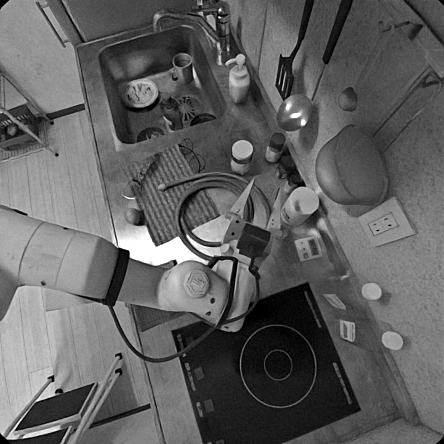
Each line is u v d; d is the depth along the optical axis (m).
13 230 0.282
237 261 0.406
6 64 1.401
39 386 1.347
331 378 0.599
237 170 0.727
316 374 0.602
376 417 0.575
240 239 0.375
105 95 0.859
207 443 0.563
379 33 0.340
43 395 1.333
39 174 1.727
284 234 0.665
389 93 0.358
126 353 1.393
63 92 1.697
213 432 0.569
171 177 0.759
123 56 0.987
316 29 0.462
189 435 0.572
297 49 0.496
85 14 0.864
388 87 0.356
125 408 1.314
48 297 0.829
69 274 0.298
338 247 0.640
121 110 1.009
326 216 0.664
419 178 0.356
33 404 1.107
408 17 0.286
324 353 0.615
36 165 1.748
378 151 0.385
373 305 0.578
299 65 0.557
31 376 1.361
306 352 0.616
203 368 0.610
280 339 0.626
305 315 0.642
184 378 0.604
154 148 0.794
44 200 1.669
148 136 0.986
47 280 0.295
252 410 0.582
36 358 1.389
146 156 0.786
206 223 0.721
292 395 0.590
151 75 1.099
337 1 0.391
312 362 0.610
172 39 0.990
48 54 1.440
